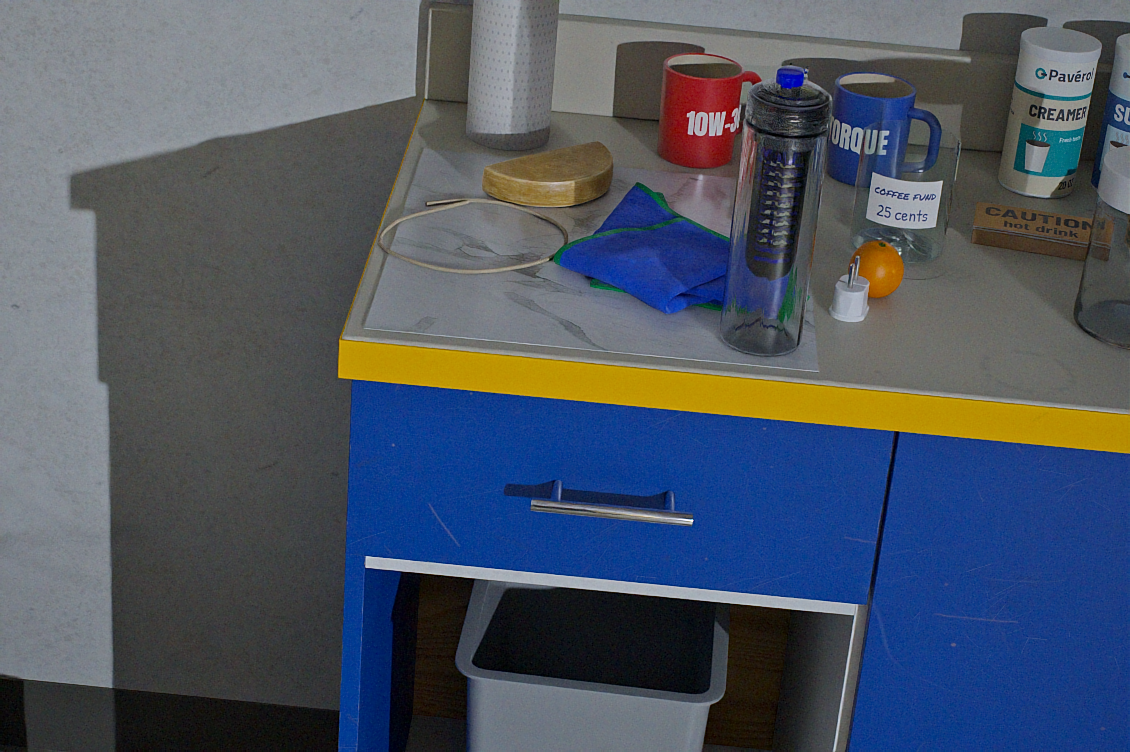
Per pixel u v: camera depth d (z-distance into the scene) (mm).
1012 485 1903
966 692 1998
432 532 1960
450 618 2661
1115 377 1897
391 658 2359
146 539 2663
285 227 2473
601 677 2529
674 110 2231
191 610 2703
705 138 2234
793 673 2524
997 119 2341
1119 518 1911
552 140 2294
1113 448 1856
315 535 2646
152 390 2574
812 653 2331
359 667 2050
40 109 2430
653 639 2503
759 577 1959
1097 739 2011
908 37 2334
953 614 1963
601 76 2347
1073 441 1856
